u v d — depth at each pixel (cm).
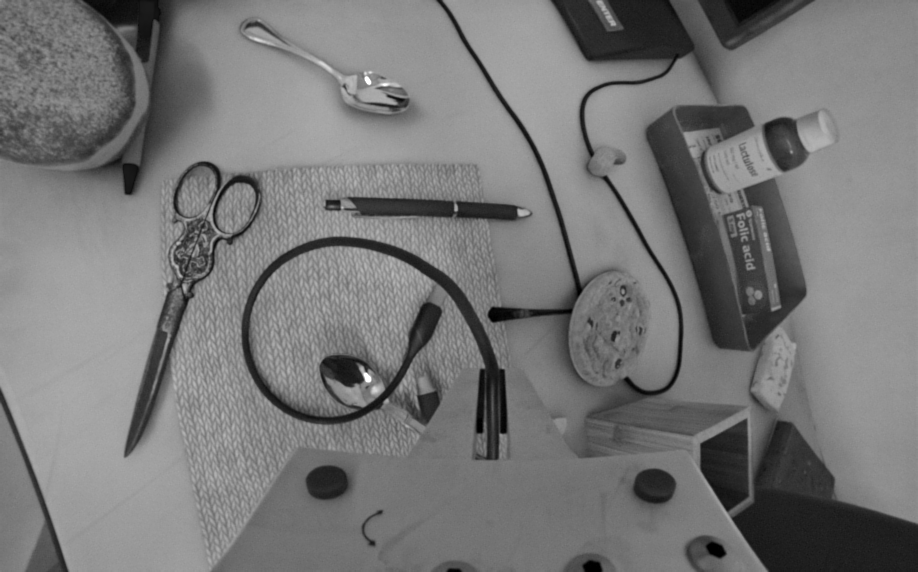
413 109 27.4
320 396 22.0
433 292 24.5
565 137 32.4
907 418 37.4
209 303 20.2
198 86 21.6
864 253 36.2
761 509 23.7
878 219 34.4
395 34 27.7
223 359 20.1
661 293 34.3
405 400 23.9
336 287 23.3
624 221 33.6
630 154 35.4
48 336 16.8
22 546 56.7
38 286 16.9
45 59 13.7
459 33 29.7
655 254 34.6
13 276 16.6
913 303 34.2
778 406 38.5
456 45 29.7
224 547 18.2
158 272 19.5
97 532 16.4
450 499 5.1
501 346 26.9
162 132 20.4
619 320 29.3
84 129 14.8
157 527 17.4
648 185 35.7
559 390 28.6
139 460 17.6
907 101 30.6
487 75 29.9
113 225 18.7
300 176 23.3
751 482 22.2
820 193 38.3
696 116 37.9
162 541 17.4
